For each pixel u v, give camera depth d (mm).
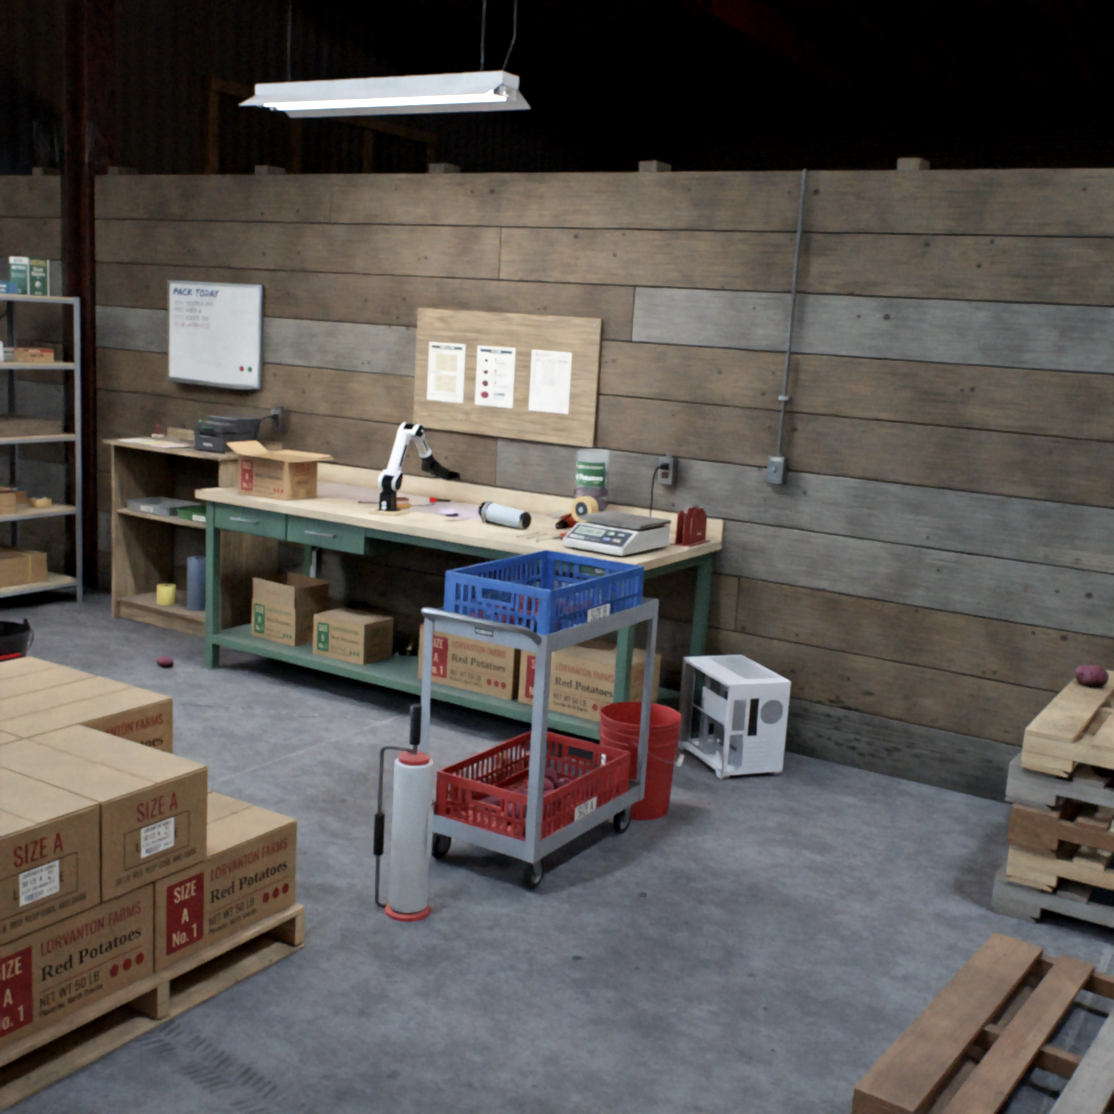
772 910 4066
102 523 7791
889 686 5344
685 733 5600
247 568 6868
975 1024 3216
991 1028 3237
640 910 4009
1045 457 4909
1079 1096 2934
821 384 5332
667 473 5688
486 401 6191
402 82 5012
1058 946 3943
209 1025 3229
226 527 6165
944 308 5034
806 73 16177
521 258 6009
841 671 5445
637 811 4729
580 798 4276
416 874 3830
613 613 4286
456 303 6234
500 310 6108
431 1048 3187
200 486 7311
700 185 5496
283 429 6876
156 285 7290
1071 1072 3117
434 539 5520
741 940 3853
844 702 5456
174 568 7511
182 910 3269
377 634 6013
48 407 7915
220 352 7070
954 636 5174
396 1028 3266
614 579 4251
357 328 6571
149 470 7249
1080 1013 3552
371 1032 3241
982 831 4840
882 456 5237
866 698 5403
